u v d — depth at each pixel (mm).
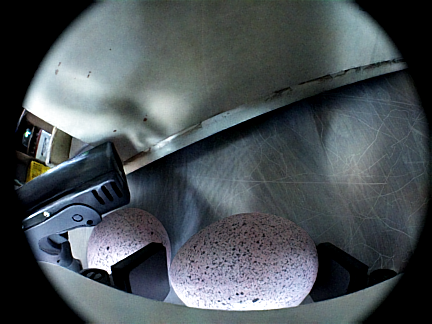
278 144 129
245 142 138
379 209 91
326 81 103
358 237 92
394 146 97
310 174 116
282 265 58
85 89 63
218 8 51
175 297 117
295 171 120
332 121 120
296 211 112
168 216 140
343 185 106
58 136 140
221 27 60
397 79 106
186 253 76
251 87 97
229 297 55
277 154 127
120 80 68
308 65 88
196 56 71
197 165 145
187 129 121
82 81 59
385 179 95
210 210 130
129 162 133
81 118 77
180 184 144
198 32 60
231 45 69
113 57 56
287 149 126
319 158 117
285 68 88
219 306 57
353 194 102
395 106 103
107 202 90
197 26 57
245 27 62
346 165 109
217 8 51
